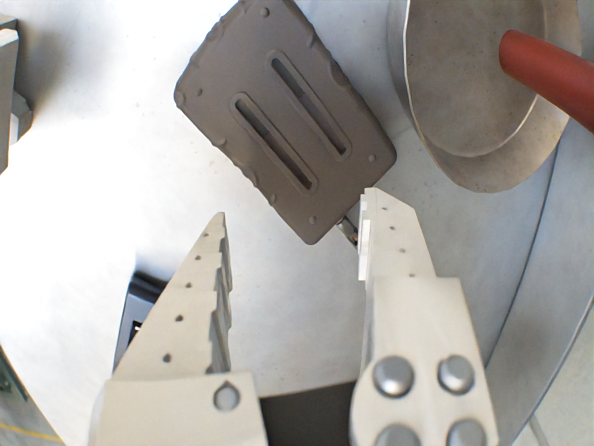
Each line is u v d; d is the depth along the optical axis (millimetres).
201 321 70
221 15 125
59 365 192
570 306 182
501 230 209
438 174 179
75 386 204
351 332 221
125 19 115
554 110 153
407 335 52
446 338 51
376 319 55
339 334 220
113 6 111
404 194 181
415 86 152
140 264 169
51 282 162
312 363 228
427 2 134
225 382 51
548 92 100
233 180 159
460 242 205
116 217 154
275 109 127
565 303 187
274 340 211
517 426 233
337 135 136
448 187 184
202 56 113
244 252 178
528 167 158
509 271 231
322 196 148
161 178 151
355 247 174
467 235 204
